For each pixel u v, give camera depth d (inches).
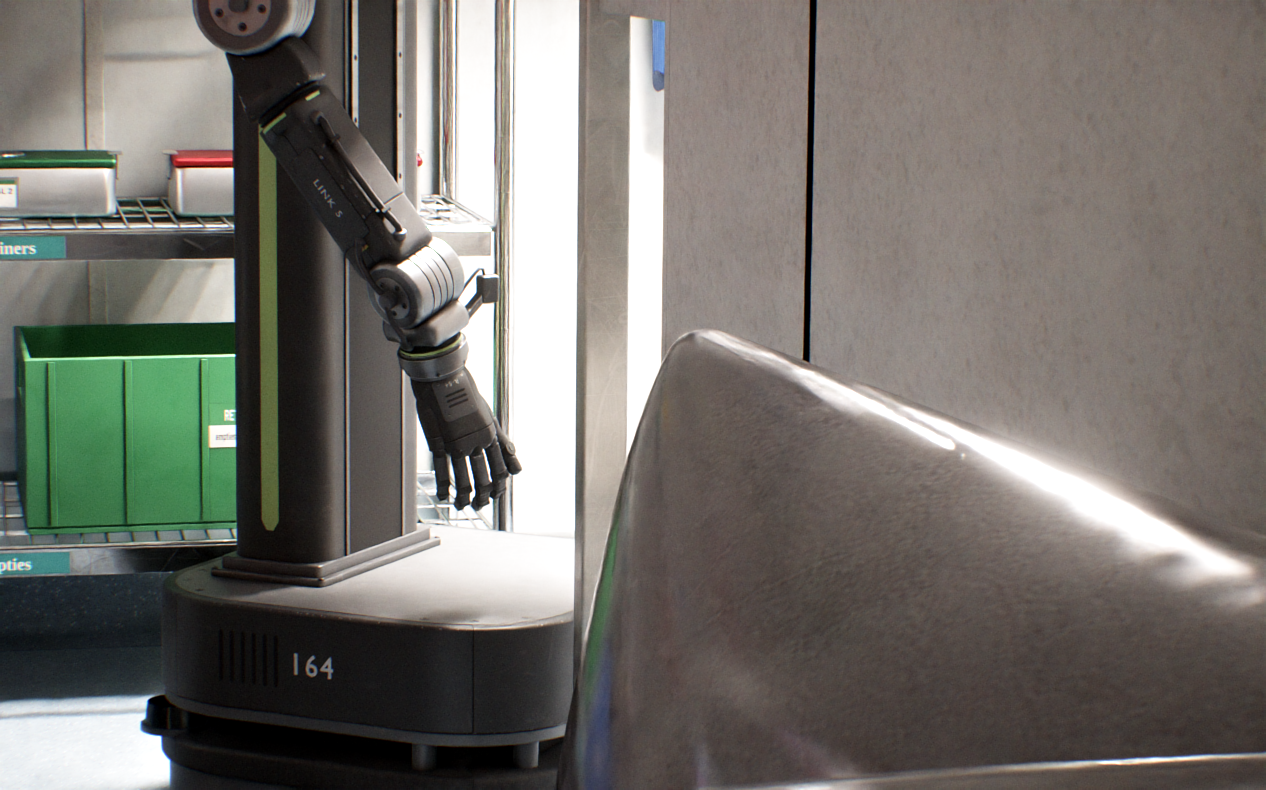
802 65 75.70
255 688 115.34
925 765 30.75
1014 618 32.06
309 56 110.93
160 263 151.95
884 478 37.76
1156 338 53.21
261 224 117.55
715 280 85.16
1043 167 58.68
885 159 68.92
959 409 64.05
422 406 112.74
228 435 138.93
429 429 112.70
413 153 123.03
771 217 78.98
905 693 32.10
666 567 40.63
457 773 113.07
